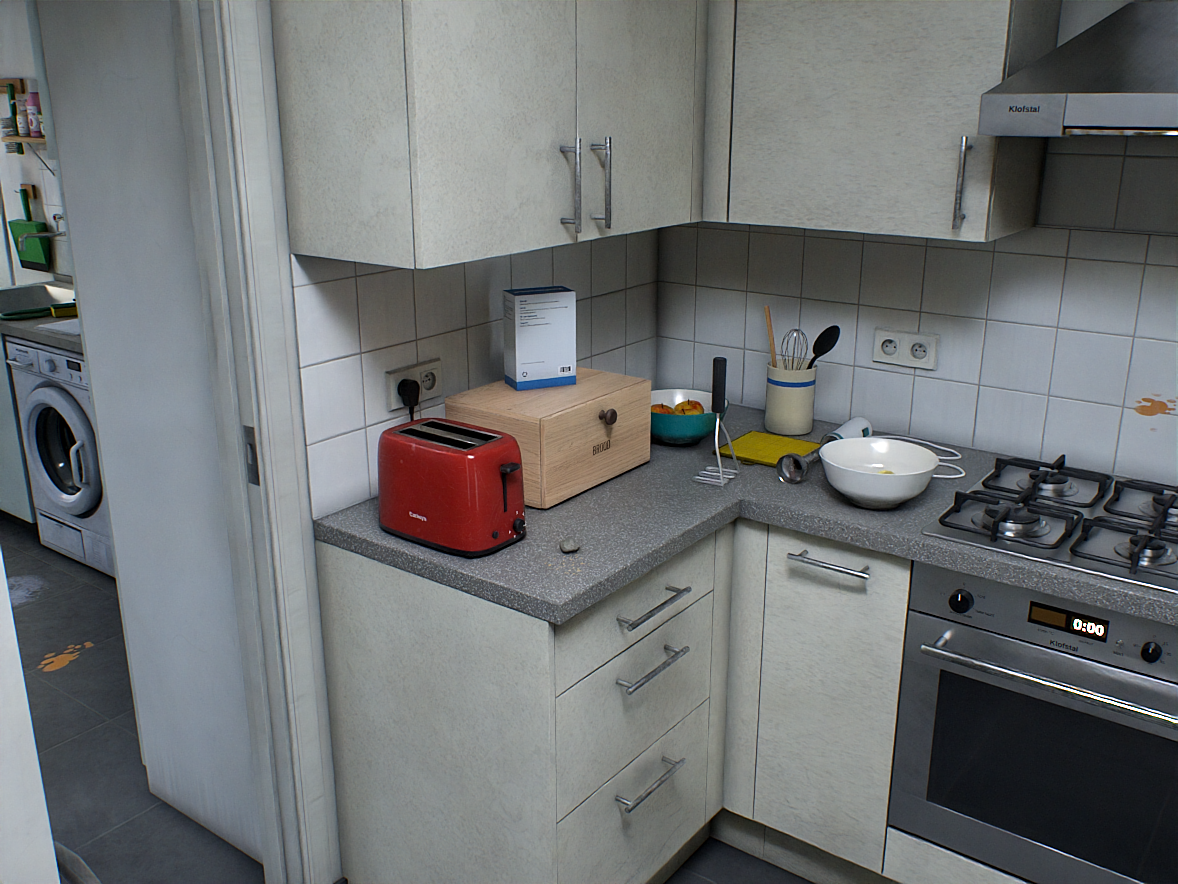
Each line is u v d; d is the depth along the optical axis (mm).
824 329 2650
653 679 2091
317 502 2089
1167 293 2180
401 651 2025
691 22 2236
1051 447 2391
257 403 1944
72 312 4047
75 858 928
